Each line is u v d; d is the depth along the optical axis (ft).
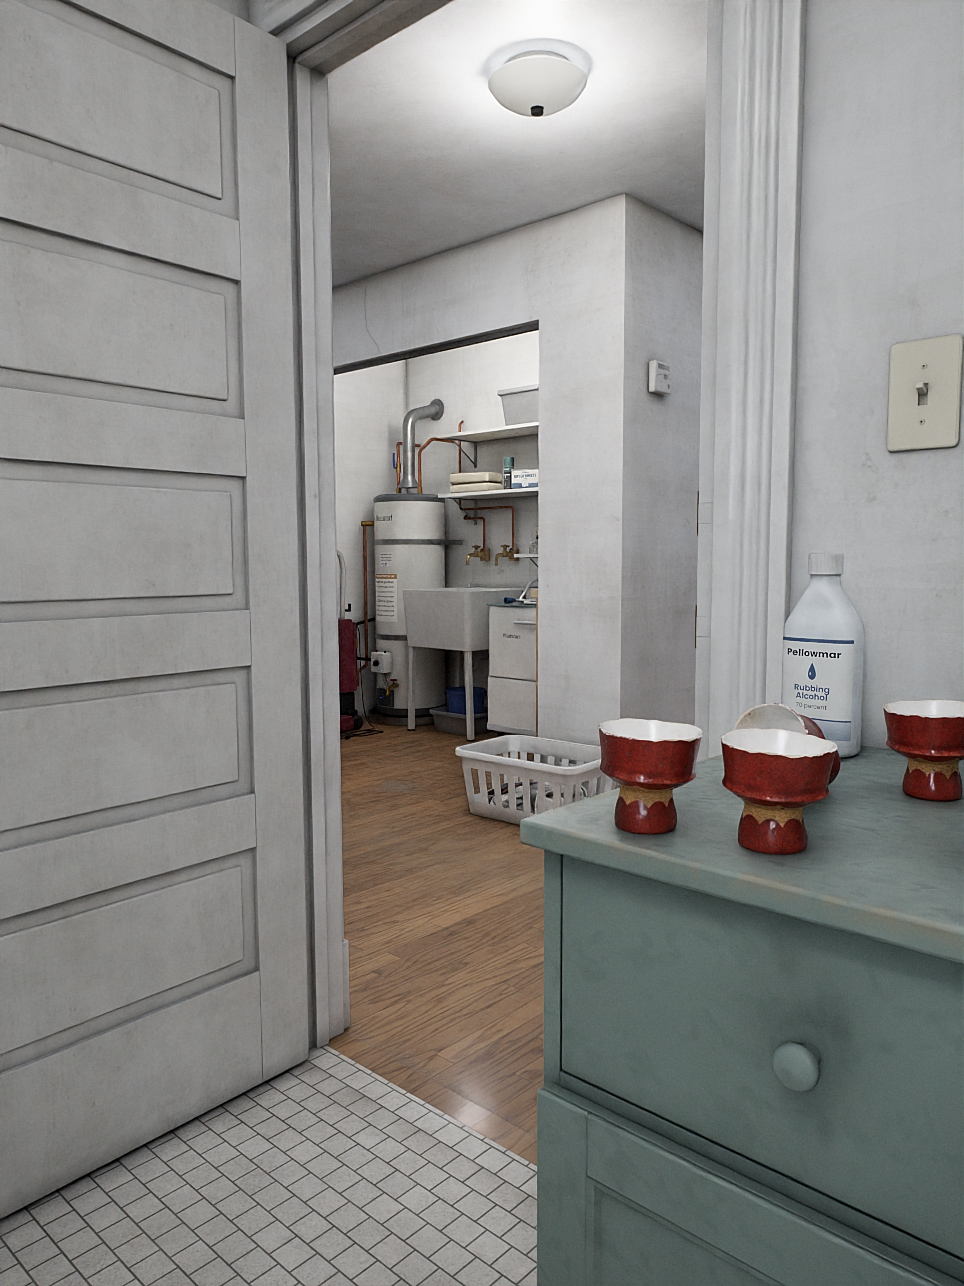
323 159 6.052
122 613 5.077
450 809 12.547
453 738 17.515
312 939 6.364
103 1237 4.638
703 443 3.937
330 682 6.357
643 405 12.218
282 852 5.966
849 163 3.446
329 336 6.174
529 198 11.795
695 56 8.472
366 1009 6.979
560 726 12.953
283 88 5.633
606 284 11.916
